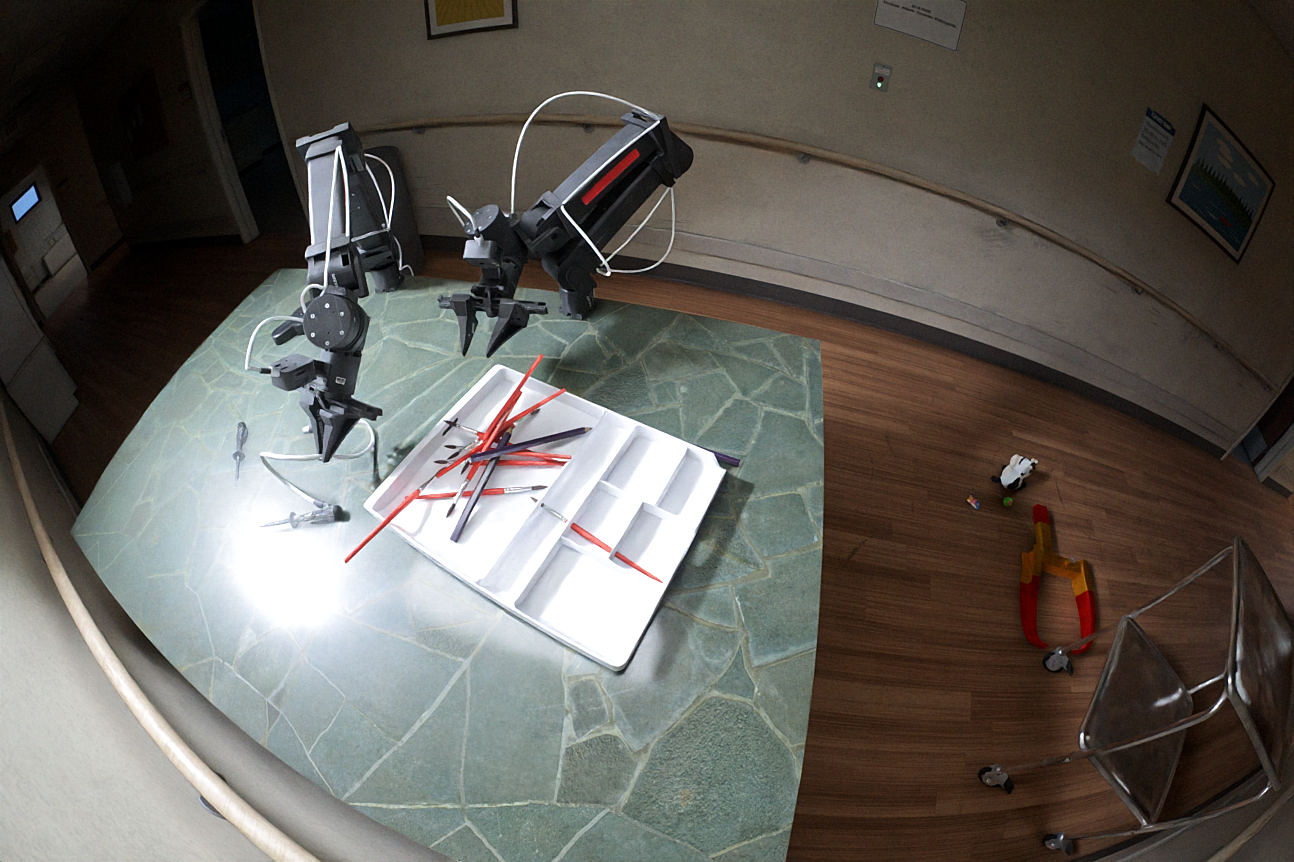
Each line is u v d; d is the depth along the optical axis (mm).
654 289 2334
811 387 750
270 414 655
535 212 665
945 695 1125
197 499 532
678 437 669
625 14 1413
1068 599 1297
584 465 625
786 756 403
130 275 2803
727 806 370
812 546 566
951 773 962
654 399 714
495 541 546
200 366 729
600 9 1408
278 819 382
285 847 253
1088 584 1251
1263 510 1504
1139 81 817
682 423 686
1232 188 792
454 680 437
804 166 1762
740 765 398
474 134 1959
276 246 2751
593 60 1595
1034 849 725
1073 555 1420
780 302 2321
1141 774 507
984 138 1383
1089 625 1165
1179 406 1769
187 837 186
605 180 664
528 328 810
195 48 1463
